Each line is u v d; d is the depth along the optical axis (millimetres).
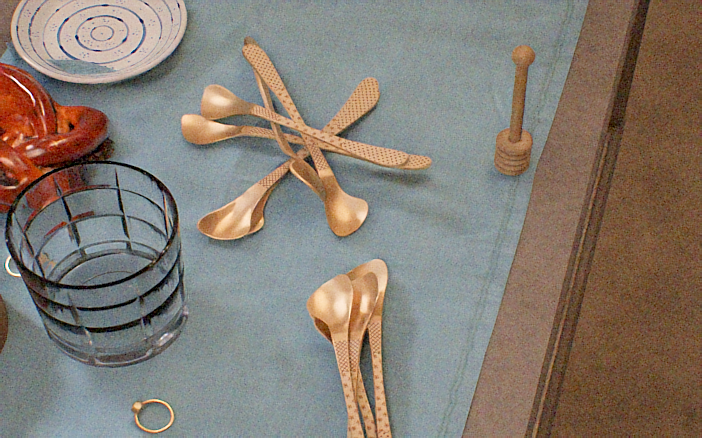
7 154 886
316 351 847
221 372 840
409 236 892
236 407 827
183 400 830
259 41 982
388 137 935
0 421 824
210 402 829
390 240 890
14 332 856
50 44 973
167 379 837
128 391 833
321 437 816
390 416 822
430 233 893
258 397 830
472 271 877
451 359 843
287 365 842
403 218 899
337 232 888
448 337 851
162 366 842
